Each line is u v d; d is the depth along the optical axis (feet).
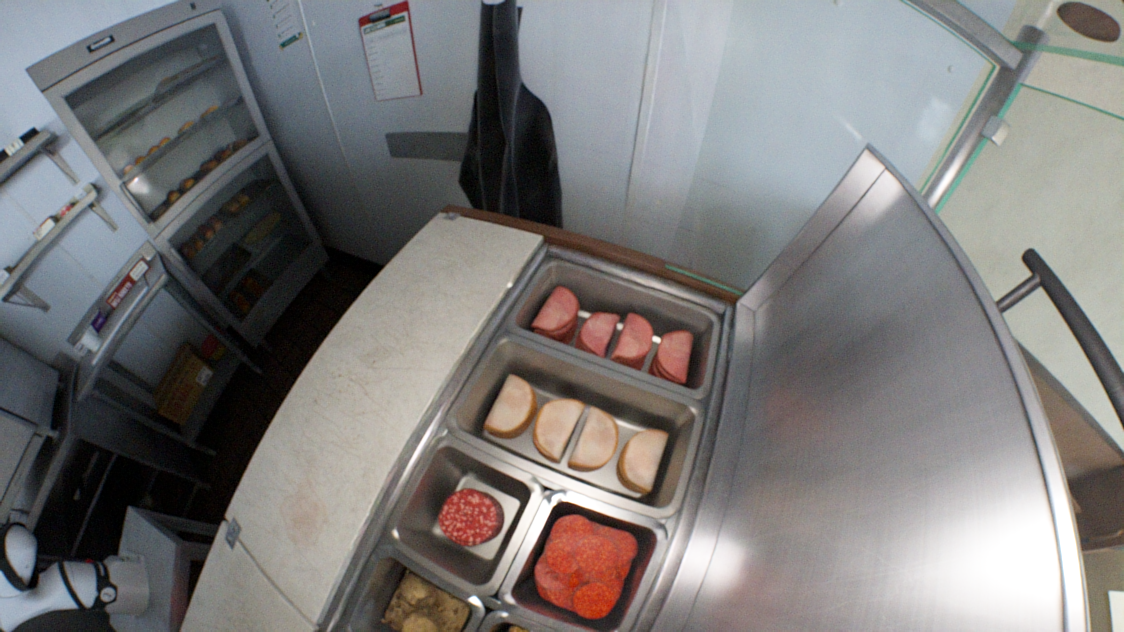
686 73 1.561
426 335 1.468
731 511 1.016
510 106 1.911
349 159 3.357
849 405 0.689
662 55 1.516
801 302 1.169
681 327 1.844
